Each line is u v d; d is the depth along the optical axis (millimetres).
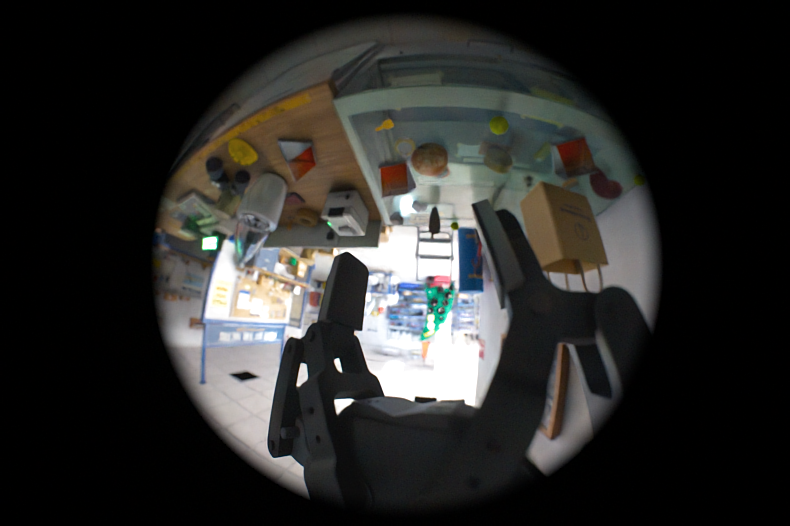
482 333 2242
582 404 472
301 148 427
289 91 296
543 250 441
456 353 7125
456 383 4320
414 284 7413
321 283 8573
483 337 2178
